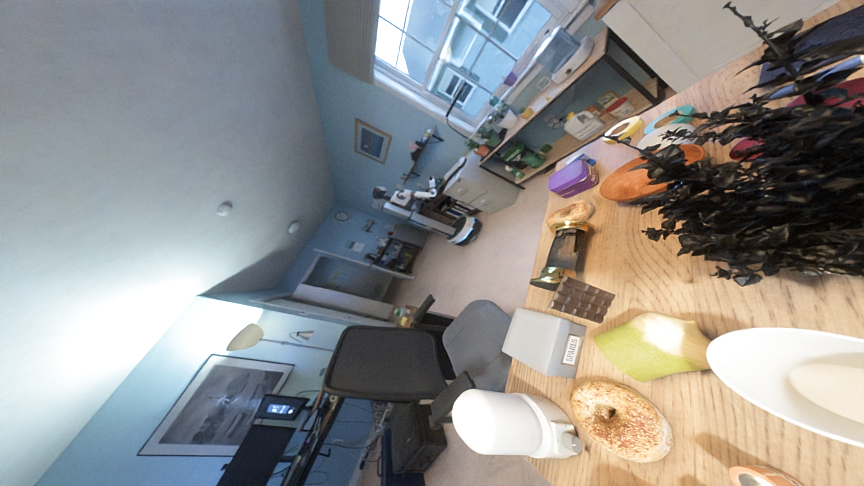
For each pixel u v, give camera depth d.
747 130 0.145
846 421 0.137
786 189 0.126
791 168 0.117
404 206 2.206
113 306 1.219
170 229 1.292
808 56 0.116
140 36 0.773
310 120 2.044
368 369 0.800
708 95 0.337
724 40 0.794
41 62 0.624
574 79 1.056
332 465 1.946
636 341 0.219
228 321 1.894
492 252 1.937
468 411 0.251
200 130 1.145
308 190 2.872
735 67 0.323
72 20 0.634
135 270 1.226
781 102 0.258
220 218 1.631
